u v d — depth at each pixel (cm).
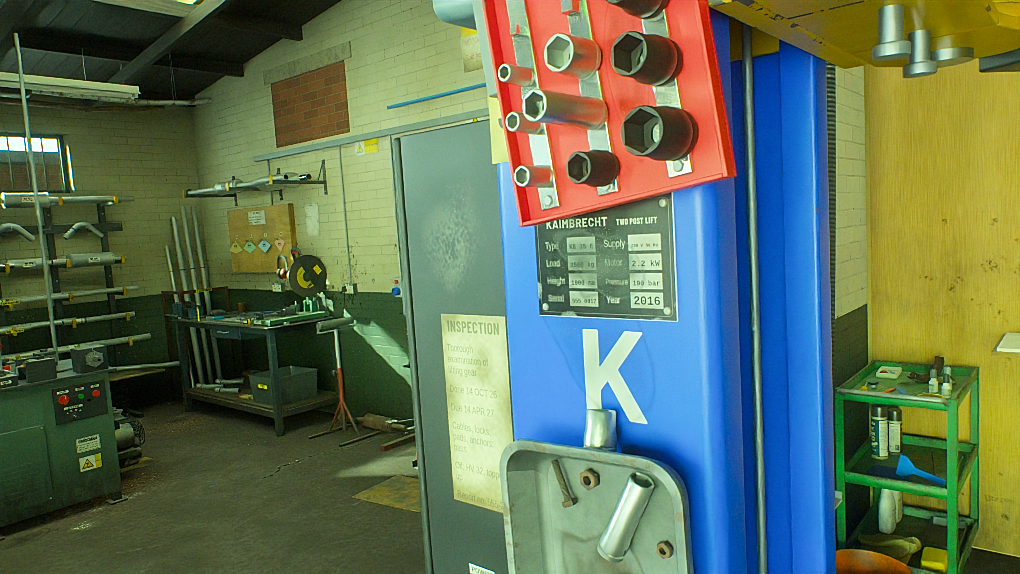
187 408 671.5
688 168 41.6
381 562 341.5
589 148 46.3
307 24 593.6
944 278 313.8
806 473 63.4
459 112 493.2
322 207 609.1
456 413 62.0
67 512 433.0
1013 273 297.4
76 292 627.4
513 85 49.8
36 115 630.3
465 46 482.3
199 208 745.5
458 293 60.2
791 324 62.7
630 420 49.0
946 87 305.2
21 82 463.1
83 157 659.9
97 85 536.2
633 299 47.6
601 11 44.6
